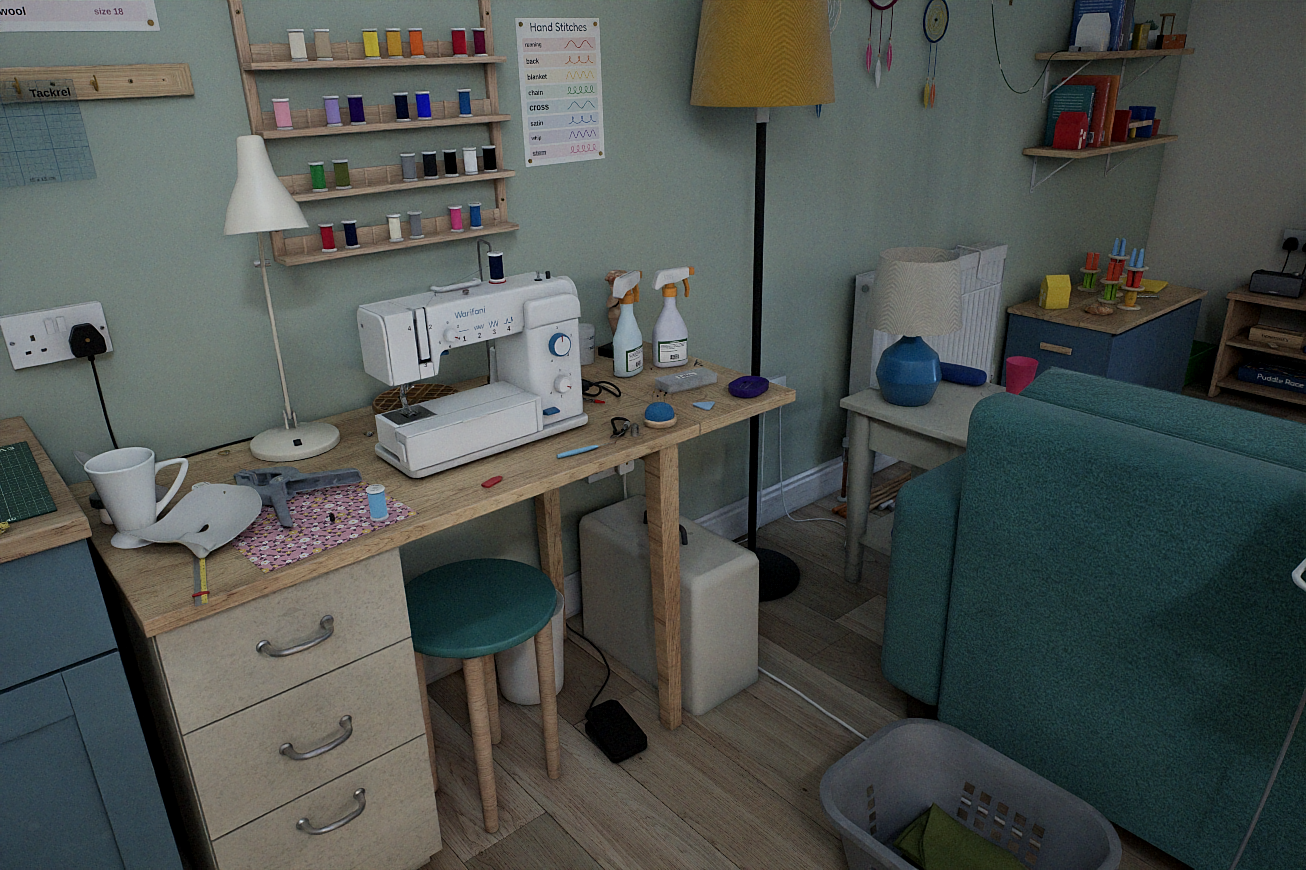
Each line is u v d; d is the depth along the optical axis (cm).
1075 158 332.5
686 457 264.7
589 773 196.0
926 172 301.7
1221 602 141.7
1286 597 134.4
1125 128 345.2
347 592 141.7
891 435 238.7
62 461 160.3
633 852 176.6
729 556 209.4
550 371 171.6
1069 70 342.1
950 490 182.1
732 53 201.1
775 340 275.9
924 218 308.2
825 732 206.2
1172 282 426.9
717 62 203.8
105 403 162.2
